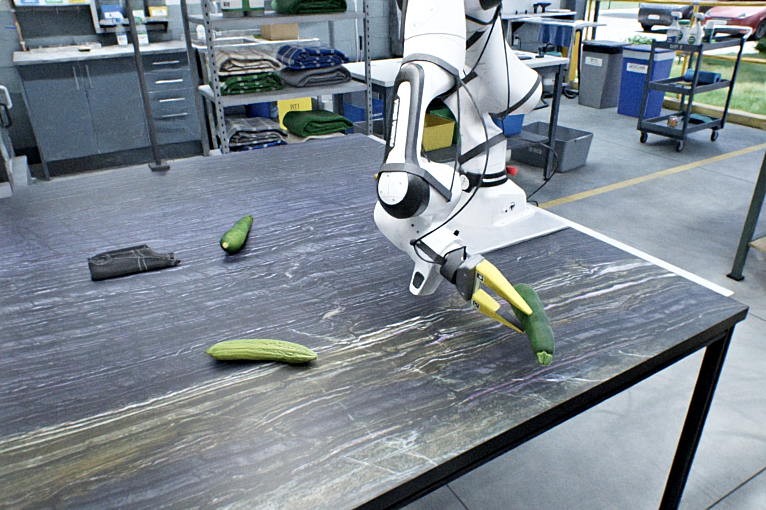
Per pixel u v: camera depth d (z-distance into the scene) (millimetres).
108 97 4475
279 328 1070
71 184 1820
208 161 2023
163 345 1028
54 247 1402
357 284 1216
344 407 875
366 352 998
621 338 1030
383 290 1192
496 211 1442
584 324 1071
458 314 1105
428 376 938
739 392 2162
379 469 766
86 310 1138
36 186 1808
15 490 742
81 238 1447
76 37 4701
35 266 1312
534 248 1363
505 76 1265
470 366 961
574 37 3944
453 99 1374
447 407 872
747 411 2069
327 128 3404
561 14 6869
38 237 1456
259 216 1565
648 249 3265
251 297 1174
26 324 1094
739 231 3468
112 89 4469
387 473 760
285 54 3258
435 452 792
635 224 3582
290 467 772
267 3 5380
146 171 1928
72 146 4474
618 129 5659
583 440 1957
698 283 1203
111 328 1079
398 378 934
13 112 4672
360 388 913
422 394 899
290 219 1543
